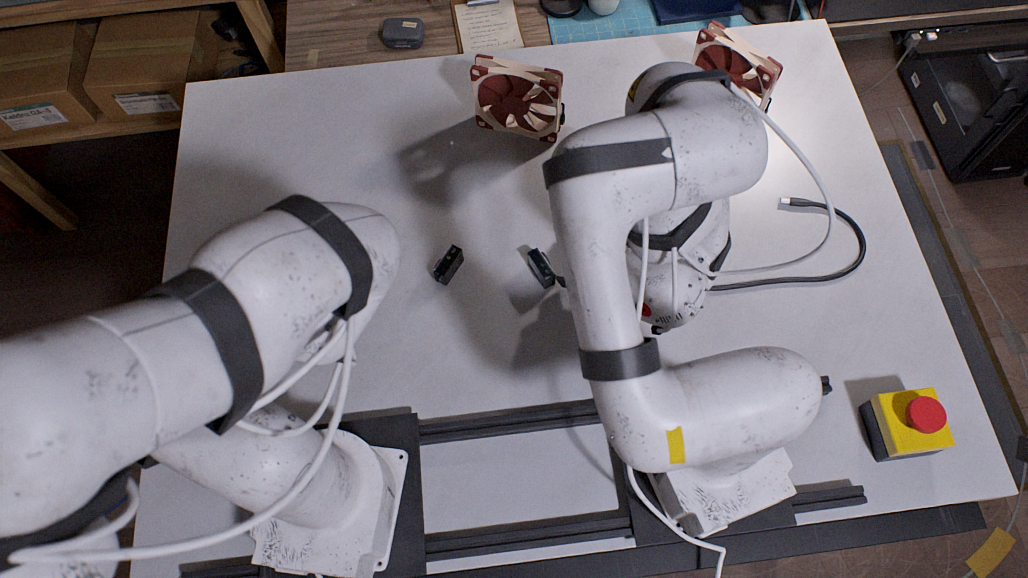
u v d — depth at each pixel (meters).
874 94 2.086
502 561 0.747
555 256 0.904
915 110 2.059
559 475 0.785
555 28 1.217
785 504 0.743
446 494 0.777
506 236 0.917
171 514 0.771
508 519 0.765
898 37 1.350
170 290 0.356
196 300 0.355
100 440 0.300
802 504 0.749
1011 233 1.877
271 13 1.742
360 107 1.013
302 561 0.654
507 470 0.788
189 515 0.770
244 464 0.489
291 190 0.953
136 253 1.884
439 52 1.201
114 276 1.855
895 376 0.829
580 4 1.224
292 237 0.399
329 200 0.945
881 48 2.165
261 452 0.492
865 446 0.794
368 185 0.954
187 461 0.499
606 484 0.780
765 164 0.517
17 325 1.796
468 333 0.860
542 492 0.777
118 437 0.309
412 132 0.992
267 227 0.396
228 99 1.022
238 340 0.370
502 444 0.801
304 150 0.981
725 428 0.501
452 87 1.026
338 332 0.451
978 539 1.545
